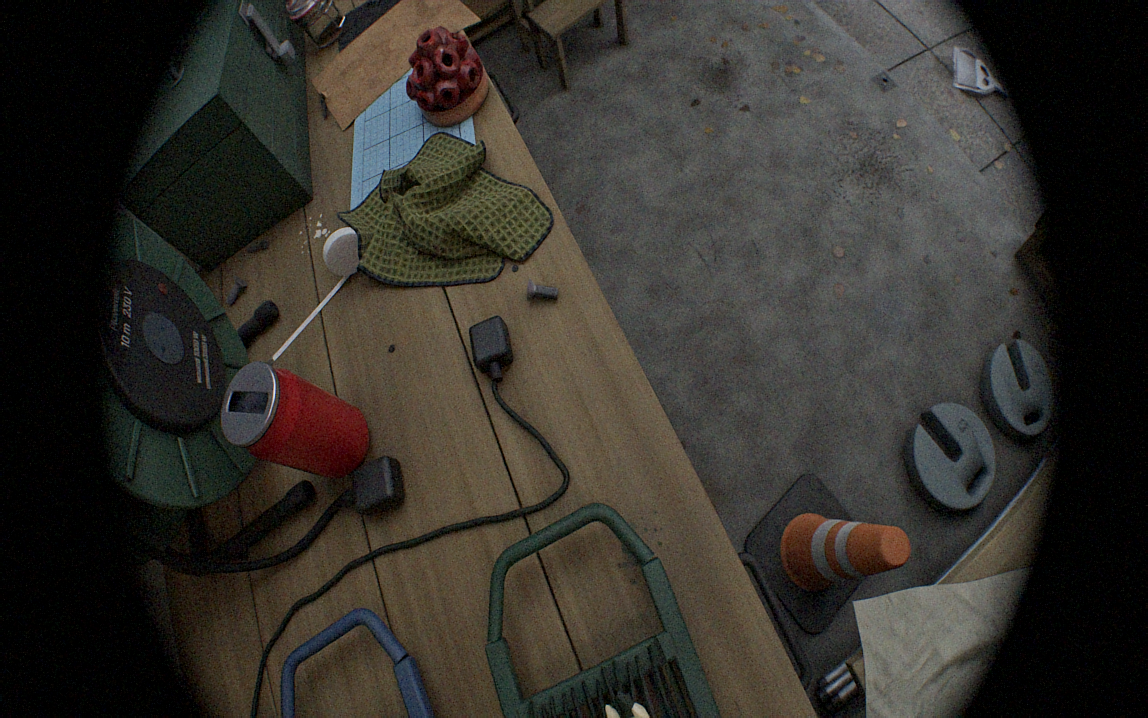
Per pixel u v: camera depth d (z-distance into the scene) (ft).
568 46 5.993
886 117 4.711
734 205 4.693
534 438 1.277
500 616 1.035
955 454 3.440
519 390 1.334
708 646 1.030
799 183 4.636
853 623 3.289
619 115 5.395
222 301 1.725
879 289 4.107
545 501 1.199
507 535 1.204
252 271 1.733
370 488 1.230
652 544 1.129
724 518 3.745
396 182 1.561
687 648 0.933
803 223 4.478
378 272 1.539
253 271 1.732
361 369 1.465
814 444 3.791
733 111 5.104
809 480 3.641
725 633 1.032
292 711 1.045
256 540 1.303
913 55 4.962
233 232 1.712
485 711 1.070
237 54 1.471
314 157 1.883
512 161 1.632
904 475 3.555
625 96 5.482
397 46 2.005
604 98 5.535
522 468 1.256
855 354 3.962
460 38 1.632
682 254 4.620
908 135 4.585
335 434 1.192
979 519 3.301
